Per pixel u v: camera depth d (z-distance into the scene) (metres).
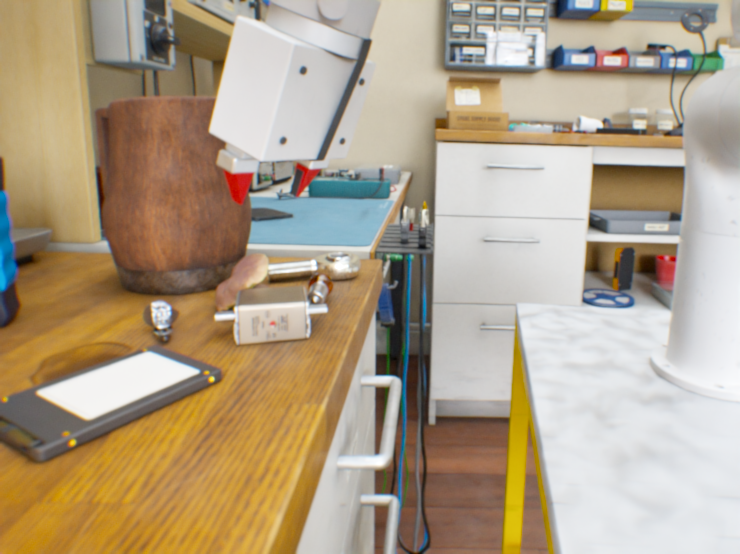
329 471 0.352
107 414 0.270
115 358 0.334
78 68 0.637
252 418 0.284
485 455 1.484
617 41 1.950
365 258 0.683
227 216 0.491
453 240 1.507
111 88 1.130
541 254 1.521
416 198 2.037
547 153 1.469
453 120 1.487
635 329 0.675
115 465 0.242
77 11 0.633
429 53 1.941
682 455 0.409
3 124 0.645
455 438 1.562
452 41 1.814
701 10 1.597
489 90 1.621
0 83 0.636
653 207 2.038
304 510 0.254
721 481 0.380
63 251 0.671
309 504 0.265
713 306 0.504
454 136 1.446
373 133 1.989
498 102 1.610
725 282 0.496
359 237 0.756
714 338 0.507
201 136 0.471
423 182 2.027
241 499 0.223
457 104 1.599
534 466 1.442
